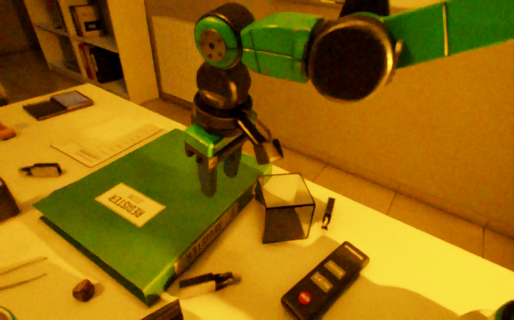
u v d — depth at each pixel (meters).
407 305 0.374
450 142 1.426
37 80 2.885
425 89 1.383
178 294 0.372
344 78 0.176
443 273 0.416
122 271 0.353
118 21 2.120
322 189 0.558
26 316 0.341
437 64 1.308
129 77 2.363
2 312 0.255
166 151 0.581
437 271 0.418
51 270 0.391
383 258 0.433
